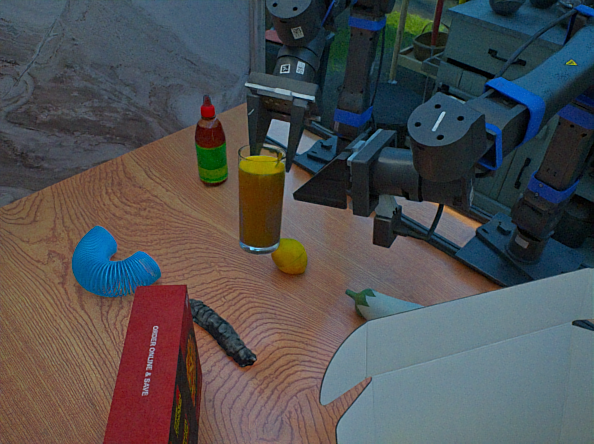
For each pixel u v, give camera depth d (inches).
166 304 22.61
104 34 39.02
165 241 37.58
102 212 39.79
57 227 38.22
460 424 20.92
